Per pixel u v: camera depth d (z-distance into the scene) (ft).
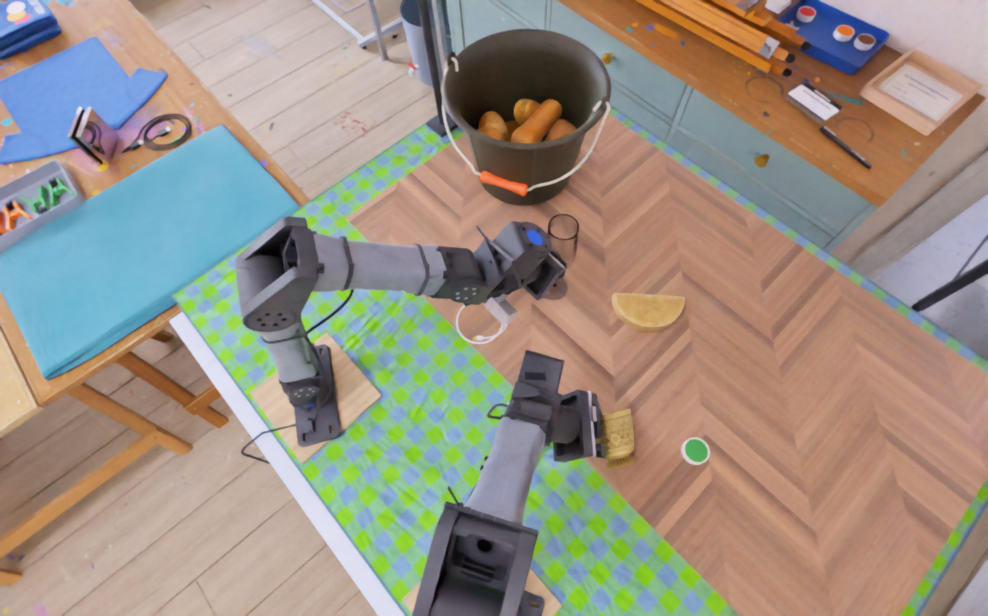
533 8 5.077
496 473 1.656
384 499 2.789
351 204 3.683
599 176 3.724
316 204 3.691
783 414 2.926
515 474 1.669
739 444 2.859
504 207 3.624
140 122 4.736
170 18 9.237
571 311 3.250
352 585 5.153
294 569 5.231
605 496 2.766
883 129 3.770
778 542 2.636
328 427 2.910
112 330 3.748
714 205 3.584
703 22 4.002
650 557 2.630
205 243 4.066
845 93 3.941
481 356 3.141
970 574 5.068
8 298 3.859
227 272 3.457
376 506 2.774
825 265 3.348
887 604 2.503
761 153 4.109
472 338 3.186
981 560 5.104
